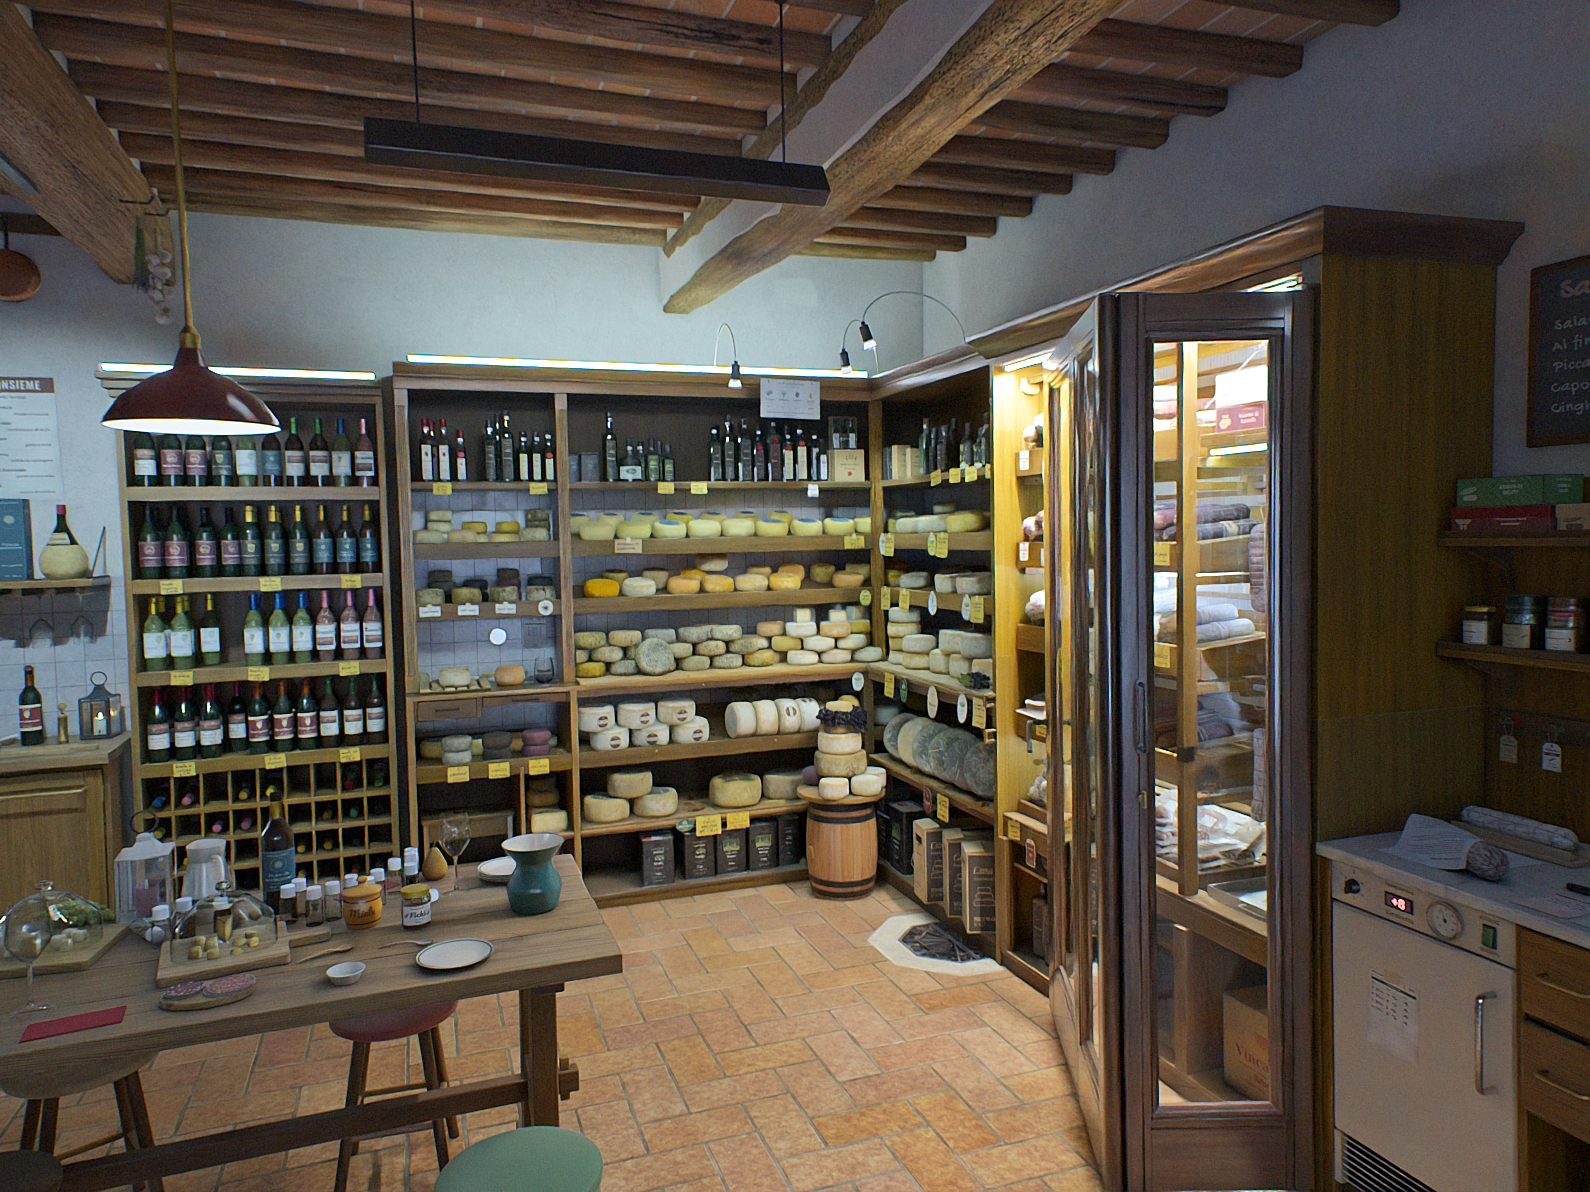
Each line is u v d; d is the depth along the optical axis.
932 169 4.234
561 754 4.741
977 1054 3.433
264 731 4.493
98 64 3.291
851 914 4.688
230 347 4.646
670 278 5.079
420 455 4.649
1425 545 2.723
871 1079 3.289
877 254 5.478
